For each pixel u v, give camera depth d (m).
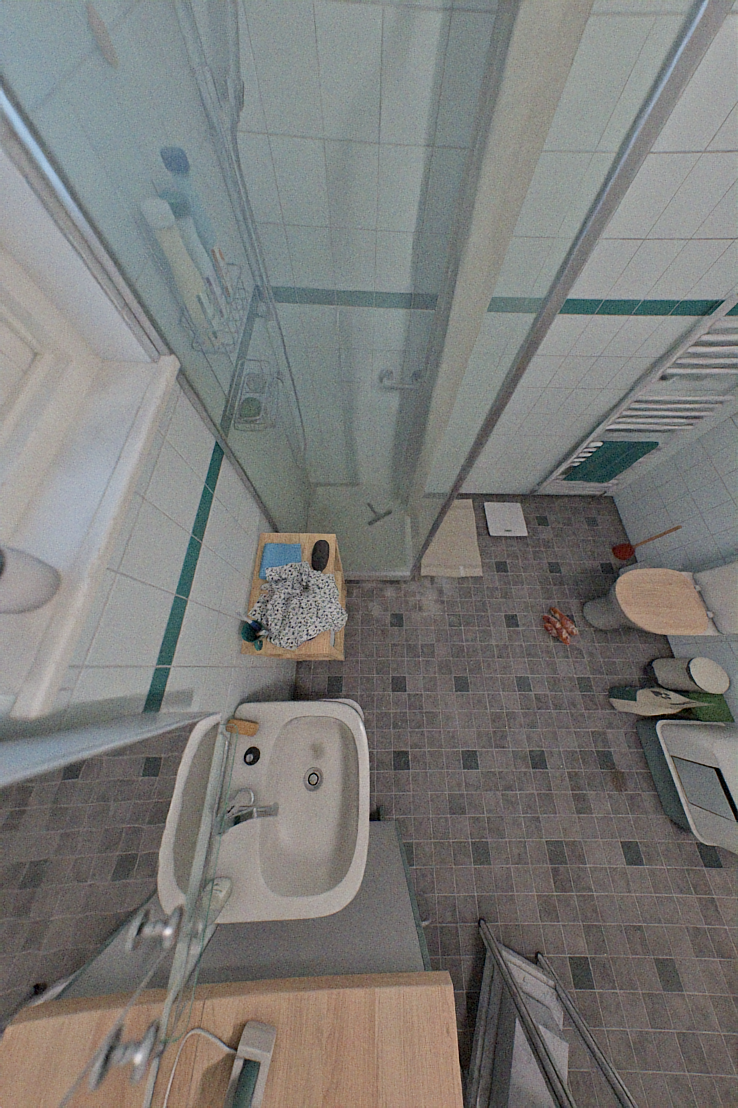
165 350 0.547
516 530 2.108
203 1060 0.615
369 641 1.796
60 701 0.386
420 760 1.573
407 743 1.600
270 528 1.215
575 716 1.685
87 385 0.516
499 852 1.446
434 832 1.464
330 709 0.893
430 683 1.719
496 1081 1.087
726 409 1.541
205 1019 0.632
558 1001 1.171
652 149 0.788
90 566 0.396
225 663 0.833
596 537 2.140
